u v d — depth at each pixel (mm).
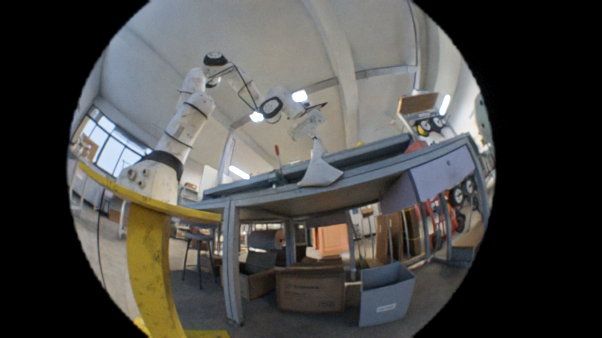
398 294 168
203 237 853
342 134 3535
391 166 330
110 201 1100
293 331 243
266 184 1480
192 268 966
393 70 1295
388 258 806
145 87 1396
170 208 132
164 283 112
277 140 3777
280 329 264
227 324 252
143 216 152
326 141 3847
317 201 691
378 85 1924
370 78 1828
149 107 1930
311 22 1026
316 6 607
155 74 1079
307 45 1445
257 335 206
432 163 236
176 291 387
